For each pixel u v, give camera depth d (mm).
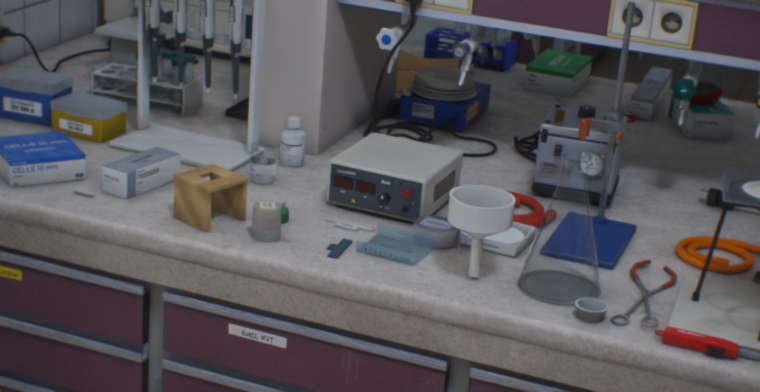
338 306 2195
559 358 2077
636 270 2290
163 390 2408
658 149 2931
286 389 2328
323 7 2610
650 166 2818
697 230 2490
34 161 2429
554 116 2586
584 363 2064
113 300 2385
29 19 3235
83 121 2686
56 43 3364
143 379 2422
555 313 2104
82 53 3279
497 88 3289
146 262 2309
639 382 2043
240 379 2357
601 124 2326
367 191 2408
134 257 2314
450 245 2318
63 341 2451
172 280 2307
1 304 2484
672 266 2319
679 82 2427
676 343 2022
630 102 3264
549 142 2543
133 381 2426
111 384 2447
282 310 2246
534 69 3271
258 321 2281
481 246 2175
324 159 2700
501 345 2108
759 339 2053
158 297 2376
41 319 2482
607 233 2408
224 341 2325
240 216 2357
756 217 2579
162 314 2385
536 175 2572
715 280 2276
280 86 2698
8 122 2764
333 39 2674
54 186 2447
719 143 3007
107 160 2597
